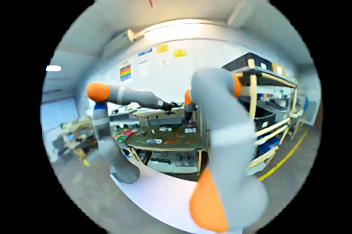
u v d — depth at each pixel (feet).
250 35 1.929
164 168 2.998
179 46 2.905
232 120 0.439
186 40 2.757
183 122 2.360
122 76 3.440
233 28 2.004
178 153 4.060
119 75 3.412
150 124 4.300
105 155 0.827
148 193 0.962
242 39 2.242
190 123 3.263
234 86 0.649
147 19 1.757
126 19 1.180
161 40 2.772
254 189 0.177
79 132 2.937
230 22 1.677
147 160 4.133
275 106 1.376
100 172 2.001
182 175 3.039
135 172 1.411
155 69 3.351
